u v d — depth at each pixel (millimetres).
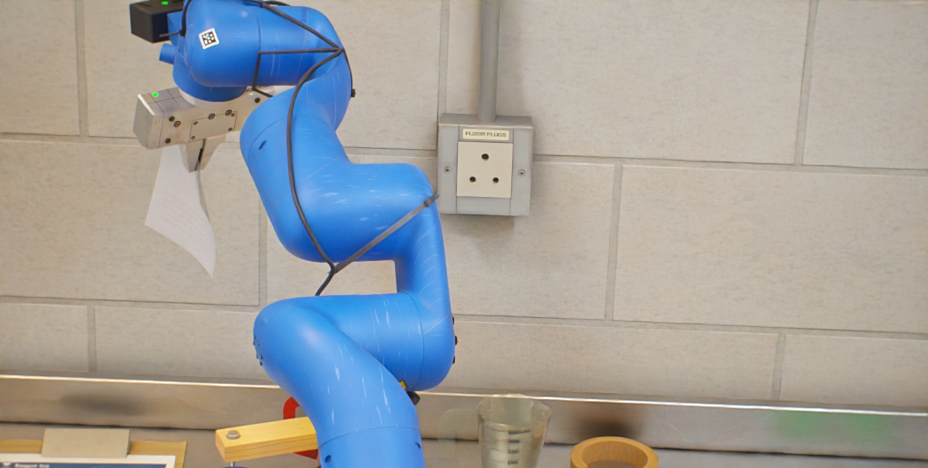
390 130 2551
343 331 1919
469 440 2666
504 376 2670
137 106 2260
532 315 2638
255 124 2019
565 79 2522
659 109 2533
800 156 2551
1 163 2578
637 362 2659
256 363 2671
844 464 2646
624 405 2642
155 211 2402
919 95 2519
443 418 2561
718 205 2577
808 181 2563
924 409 2647
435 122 2546
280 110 2015
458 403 2646
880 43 2496
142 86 2537
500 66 2517
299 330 1878
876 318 2628
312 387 1864
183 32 2181
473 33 2503
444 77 2524
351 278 2625
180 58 2233
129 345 2666
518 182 2524
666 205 2579
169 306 2645
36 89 2542
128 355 2671
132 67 2529
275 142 1989
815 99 2524
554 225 2592
